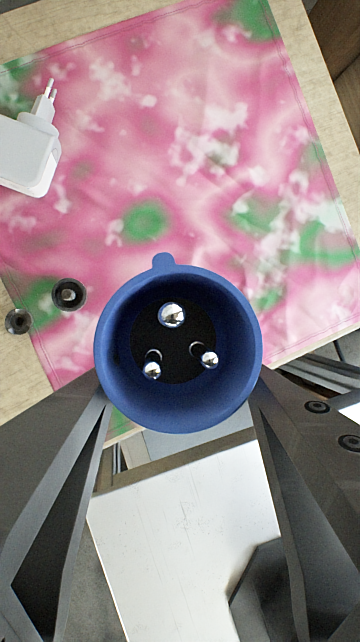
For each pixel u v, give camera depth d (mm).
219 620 524
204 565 518
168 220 405
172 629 515
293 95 417
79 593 1274
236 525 522
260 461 522
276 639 475
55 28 383
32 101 382
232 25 405
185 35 399
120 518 500
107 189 395
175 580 513
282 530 100
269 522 528
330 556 91
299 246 425
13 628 64
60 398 99
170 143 402
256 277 420
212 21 403
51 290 392
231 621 526
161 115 399
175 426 102
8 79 379
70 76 386
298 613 92
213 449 536
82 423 94
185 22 399
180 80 401
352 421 90
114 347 132
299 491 100
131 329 140
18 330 376
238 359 122
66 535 93
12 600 63
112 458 606
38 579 88
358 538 64
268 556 520
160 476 505
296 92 417
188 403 127
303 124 420
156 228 403
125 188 398
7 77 378
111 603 1289
